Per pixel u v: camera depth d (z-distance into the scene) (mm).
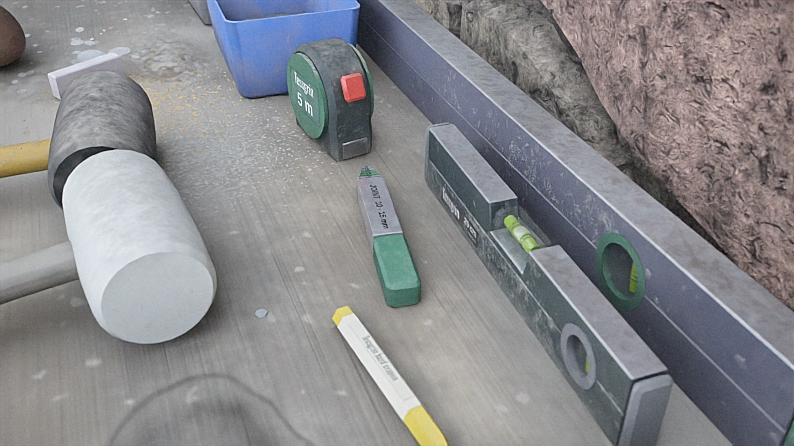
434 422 361
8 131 606
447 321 430
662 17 441
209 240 491
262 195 534
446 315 434
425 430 354
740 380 347
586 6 523
